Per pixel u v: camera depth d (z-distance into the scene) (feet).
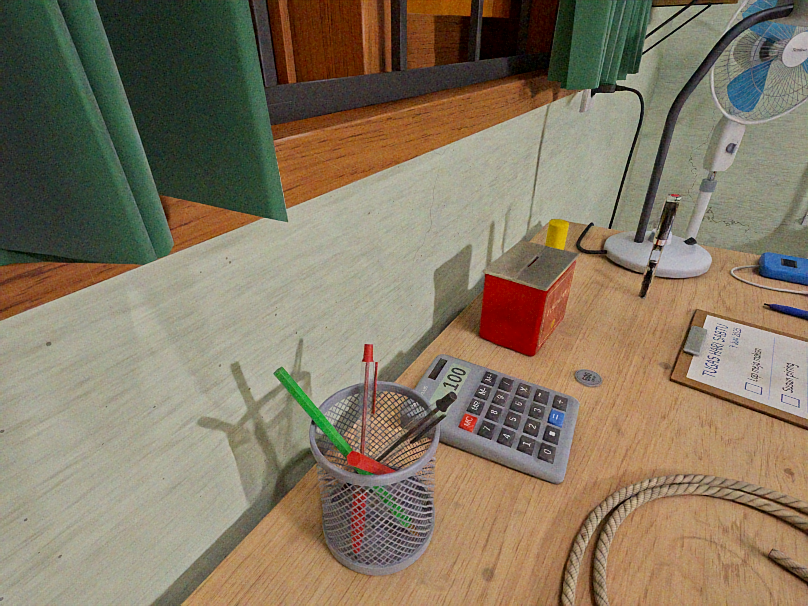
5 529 0.681
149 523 0.902
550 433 1.263
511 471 1.216
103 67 0.363
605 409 1.414
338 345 1.303
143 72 0.502
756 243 6.477
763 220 6.320
